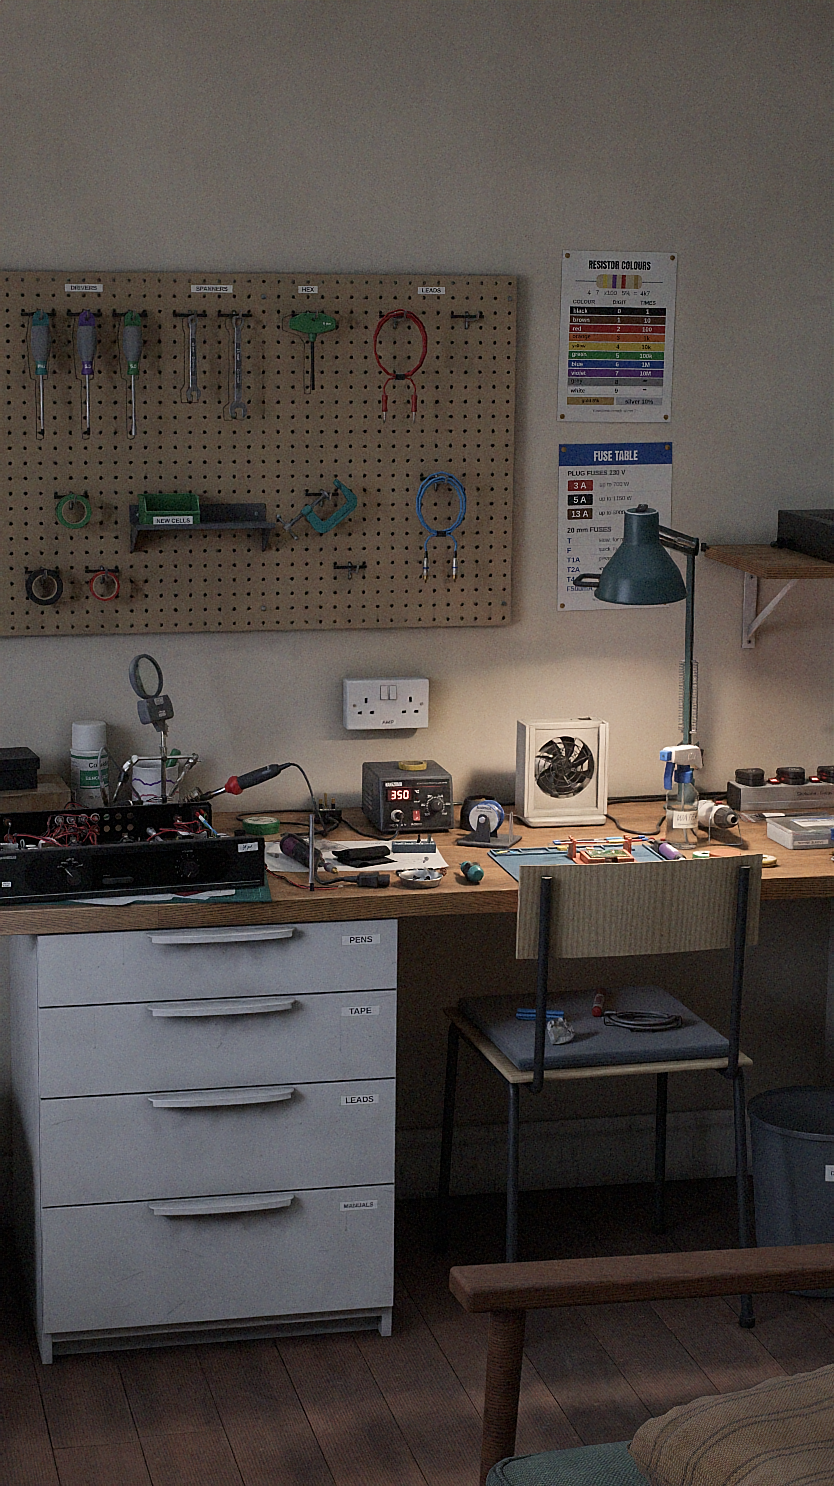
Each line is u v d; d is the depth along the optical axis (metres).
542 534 4.726
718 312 4.721
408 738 4.742
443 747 4.759
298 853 4.286
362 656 4.694
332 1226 4.209
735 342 4.739
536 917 4.121
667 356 4.714
